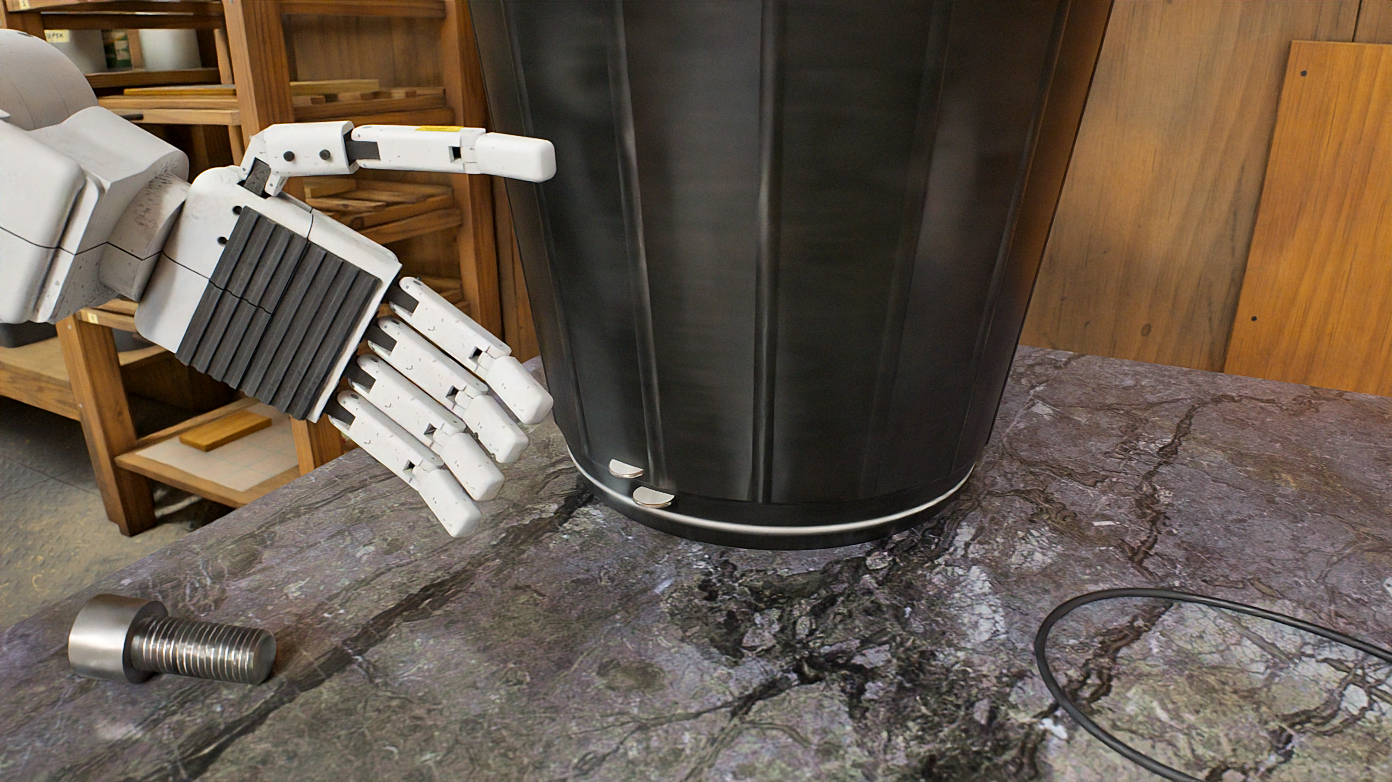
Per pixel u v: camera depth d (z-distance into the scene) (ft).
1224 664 1.037
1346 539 1.307
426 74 5.311
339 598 1.168
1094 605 1.157
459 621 1.124
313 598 1.166
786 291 1.065
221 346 1.126
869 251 1.046
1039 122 1.061
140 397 7.971
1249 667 1.030
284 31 5.721
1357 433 1.688
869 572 1.236
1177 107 3.615
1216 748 0.907
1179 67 3.562
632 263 1.104
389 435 1.201
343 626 1.110
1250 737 0.920
